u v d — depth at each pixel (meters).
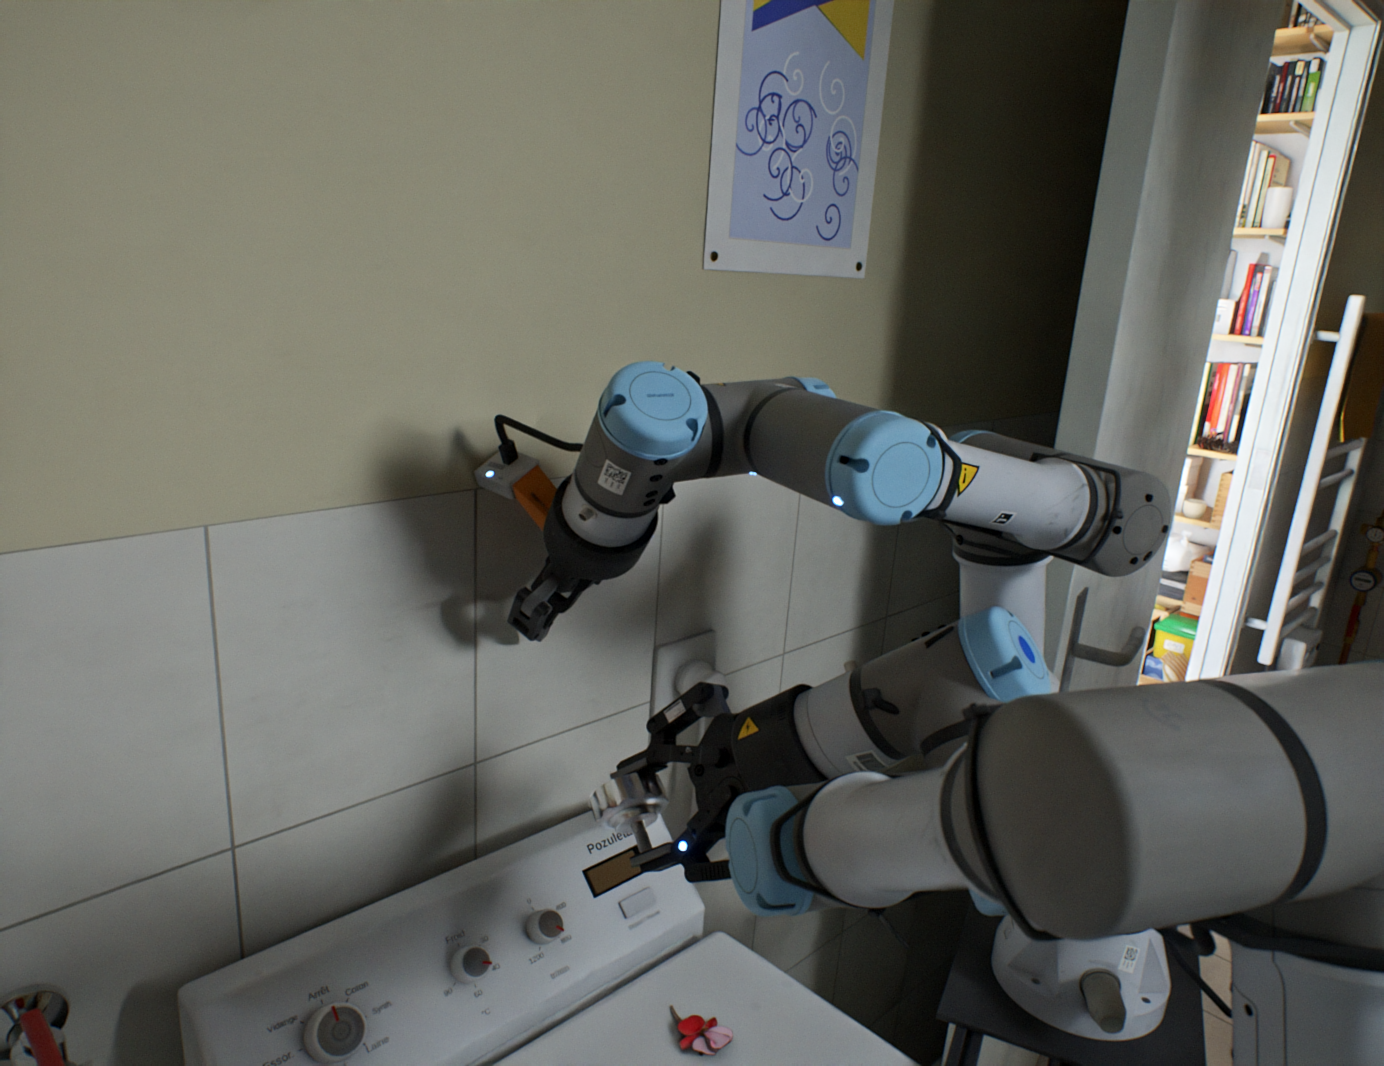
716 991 0.760
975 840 0.302
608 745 0.931
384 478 0.696
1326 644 3.335
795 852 0.450
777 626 1.073
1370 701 0.302
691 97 0.803
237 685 0.658
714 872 0.621
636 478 0.596
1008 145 1.157
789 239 0.927
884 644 1.245
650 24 0.756
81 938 0.626
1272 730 0.285
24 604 0.556
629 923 0.804
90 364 0.549
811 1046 0.711
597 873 0.809
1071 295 1.367
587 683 0.890
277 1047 0.623
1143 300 0.983
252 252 0.595
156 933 0.661
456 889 0.740
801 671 1.128
